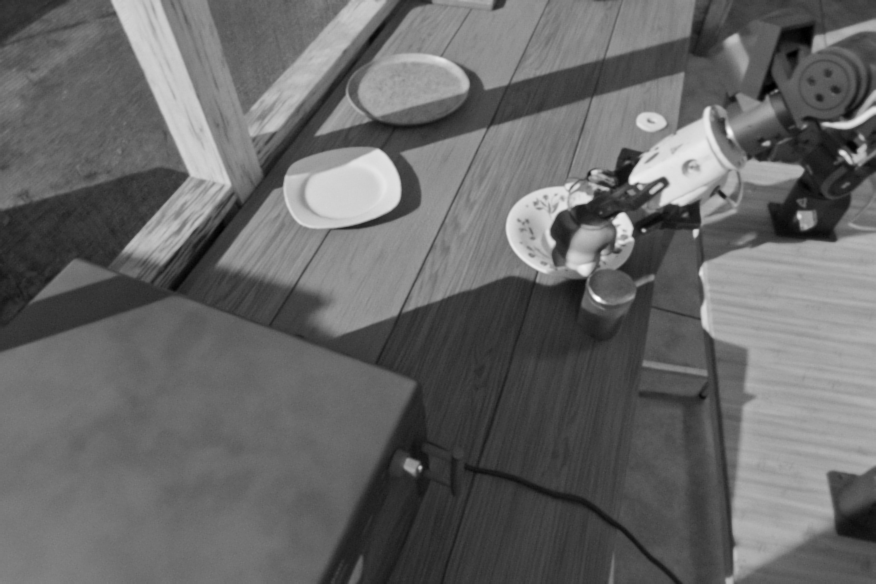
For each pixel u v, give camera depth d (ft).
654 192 2.075
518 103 4.090
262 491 1.429
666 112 4.007
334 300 3.029
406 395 1.588
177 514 1.396
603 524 2.314
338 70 4.316
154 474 1.458
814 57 1.595
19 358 1.676
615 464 2.467
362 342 2.866
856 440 2.469
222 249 3.264
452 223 3.366
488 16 4.870
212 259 3.218
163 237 3.155
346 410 1.562
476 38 4.649
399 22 4.827
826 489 2.342
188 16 2.732
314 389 1.603
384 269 3.156
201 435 1.522
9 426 1.543
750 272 3.055
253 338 1.710
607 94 4.148
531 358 2.797
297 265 3.183
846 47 1.553
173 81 2.911
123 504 1.412
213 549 1.345
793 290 2.977
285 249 3.257
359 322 2.941
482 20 4.829
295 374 1.633
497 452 2.507
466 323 2.929
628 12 4.891
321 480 1.444
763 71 1.755
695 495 5.163
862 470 2.387
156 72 2.902
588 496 2.385
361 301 3.023
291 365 1.651
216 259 3.218
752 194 3.425
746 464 2.413
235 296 3.055
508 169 3.653
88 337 1.719
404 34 4.704
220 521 1.385
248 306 3.013
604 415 2.608
